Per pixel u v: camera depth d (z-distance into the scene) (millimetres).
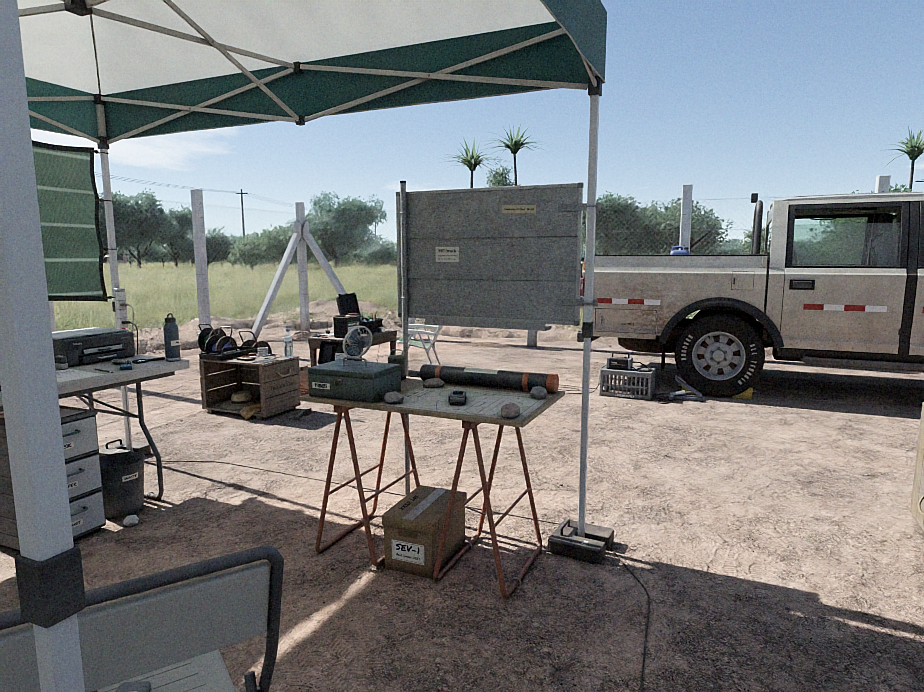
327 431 4540
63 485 565
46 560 554
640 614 2218
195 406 5298
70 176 3471
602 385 5689
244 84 3192
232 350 5349
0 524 2689
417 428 4617
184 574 899
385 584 2421
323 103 3006
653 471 3695
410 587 2399
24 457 538
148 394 5761
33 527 548
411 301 2944
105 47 3193
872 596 2335
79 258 3530
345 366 2537
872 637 2083
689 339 5657
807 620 2181
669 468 3747
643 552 2683
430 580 2451
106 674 899
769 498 3280
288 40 2888
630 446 4175
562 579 2458
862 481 3530
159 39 3070
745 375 5501
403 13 2601
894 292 4934
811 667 1932
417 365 7297
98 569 2537
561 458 3933
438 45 2718
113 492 2998
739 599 2313
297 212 10173
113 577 2474
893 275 4916
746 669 1922
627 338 6481
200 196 8267
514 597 2329
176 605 915
